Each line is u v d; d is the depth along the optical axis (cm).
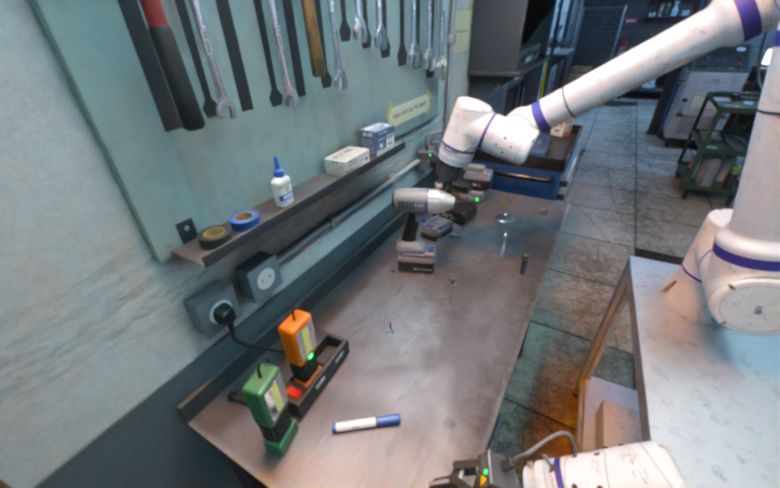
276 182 69.7
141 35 48.8
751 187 71.1
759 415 77.3
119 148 50.0
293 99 70.1
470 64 160.7
